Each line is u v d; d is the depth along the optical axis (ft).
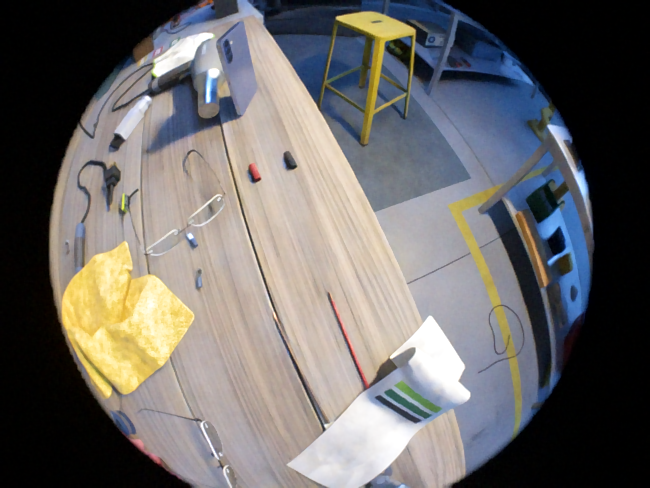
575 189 1.787
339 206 1.123
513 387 3.192
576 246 3.948
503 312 3.618
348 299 1.012
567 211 4.215
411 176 4.314
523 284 3.746
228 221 1.106
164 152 1.231
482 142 4.618
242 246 1.074
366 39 3.594
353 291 1.021
